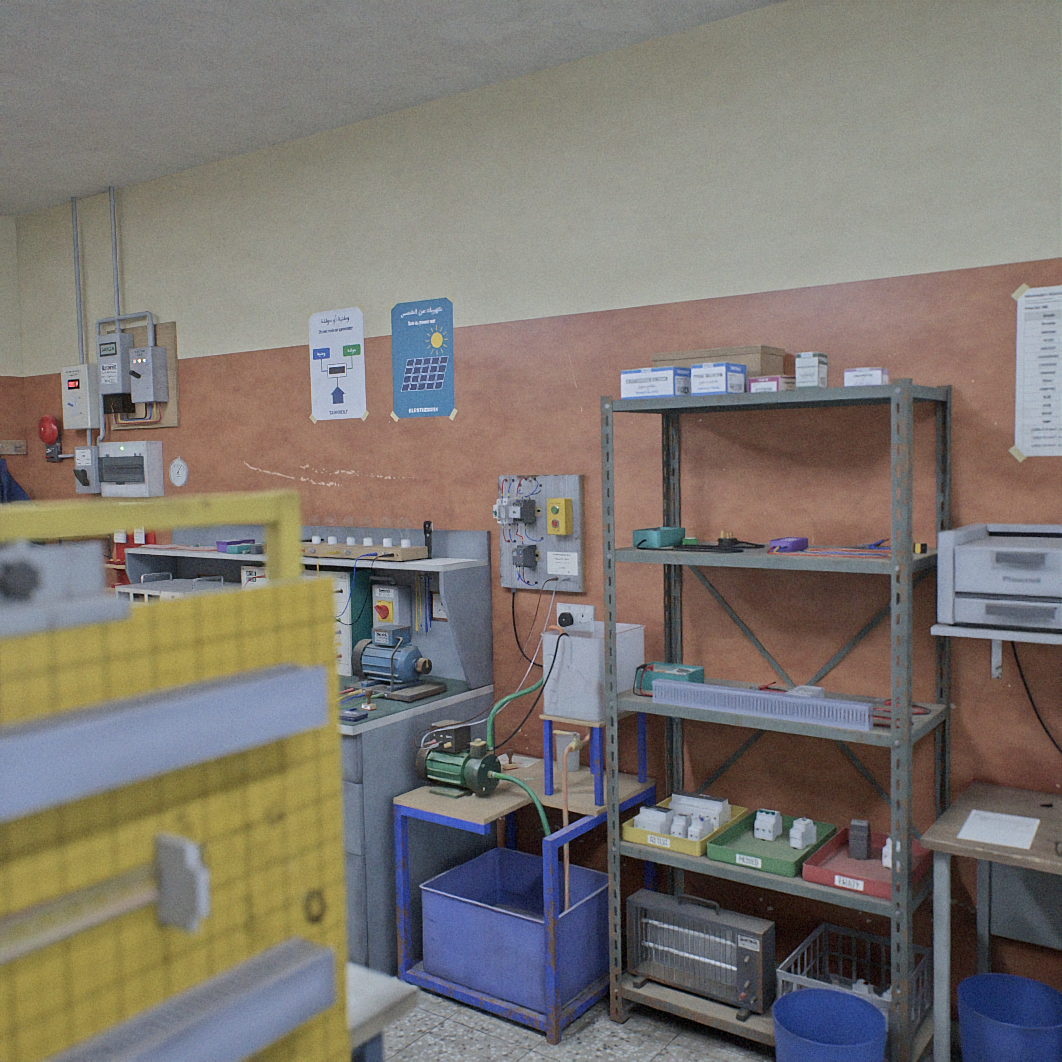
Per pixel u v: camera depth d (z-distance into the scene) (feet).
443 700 11.580
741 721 9.102
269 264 14.092
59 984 3.055
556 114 11.327
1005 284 8.862
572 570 11.441
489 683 12.243
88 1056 3.049
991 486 9.025
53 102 12.115
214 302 14.795
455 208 12.205
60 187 15.781
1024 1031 8.025
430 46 10.689
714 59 10.241
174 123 12.934
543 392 11.653
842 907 10.032
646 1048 9.601
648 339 10.852
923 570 9.375
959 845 7.773
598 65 10.991
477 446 12.239
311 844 3.833
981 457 9.057
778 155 9.930
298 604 3.758
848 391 8.382
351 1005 5.205
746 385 9.591
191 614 3.392
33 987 2.991
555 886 9.616
